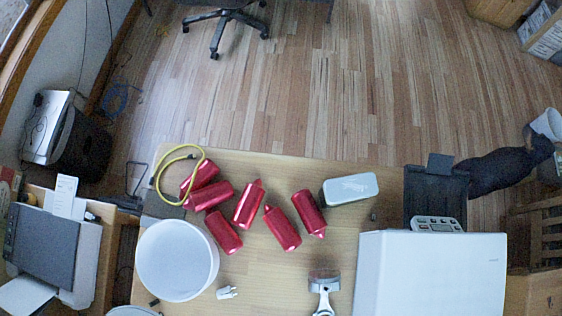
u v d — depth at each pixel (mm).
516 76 1907
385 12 2029
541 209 1242
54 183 1375
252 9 1993
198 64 1823
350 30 1944
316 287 684
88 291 754
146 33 1922
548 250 1110
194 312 702
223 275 739
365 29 1954
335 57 1857
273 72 1806
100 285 804
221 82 1778
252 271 745
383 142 1671
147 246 644
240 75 1796
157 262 691
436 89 1808
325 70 1820
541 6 1672
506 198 1567
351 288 732
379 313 533
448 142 1683
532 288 703
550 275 712
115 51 1829
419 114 1739
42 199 888
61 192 866
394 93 1782
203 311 704
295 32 1921
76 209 857
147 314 511
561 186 1320
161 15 1982
